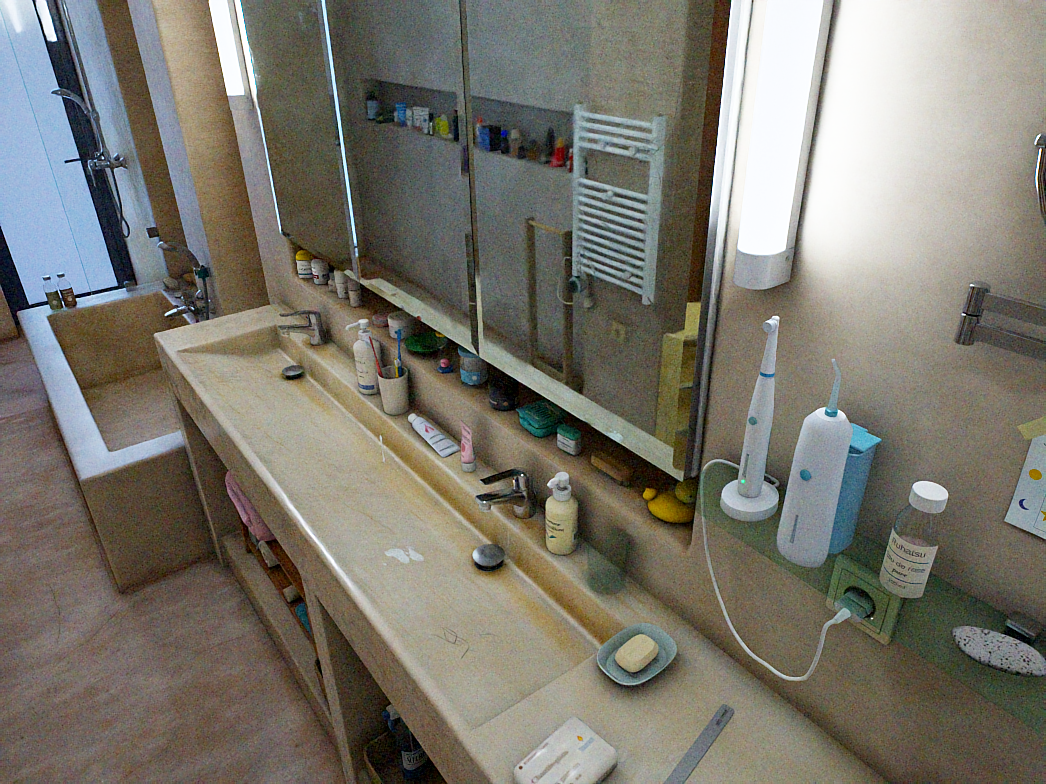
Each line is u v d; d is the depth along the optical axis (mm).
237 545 2508
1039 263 628
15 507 2916
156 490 2420
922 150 677
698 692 1066
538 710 1045
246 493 1758
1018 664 672
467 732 1016
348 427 1876
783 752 981
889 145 699
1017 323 657
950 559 778
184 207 3019
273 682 2156
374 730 1750
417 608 1259
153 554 2499
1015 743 782
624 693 1067
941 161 667
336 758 1939
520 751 990
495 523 1444
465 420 1603
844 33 701
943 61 641
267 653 2250
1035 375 658
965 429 723
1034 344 623
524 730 1017
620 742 998
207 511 2474
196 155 2745
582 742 960
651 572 1219
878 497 826
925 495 705
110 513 2357
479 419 1549
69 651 2273
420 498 1610
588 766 931
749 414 839
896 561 741
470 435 1510
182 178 2895
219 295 2999
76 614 2407
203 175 2785
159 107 2845
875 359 778
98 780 1899
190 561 2593
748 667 1094
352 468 1695
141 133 3453
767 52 709
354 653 1614
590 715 1036
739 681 1081
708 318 953
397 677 1169
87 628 2353
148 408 3446
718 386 971
